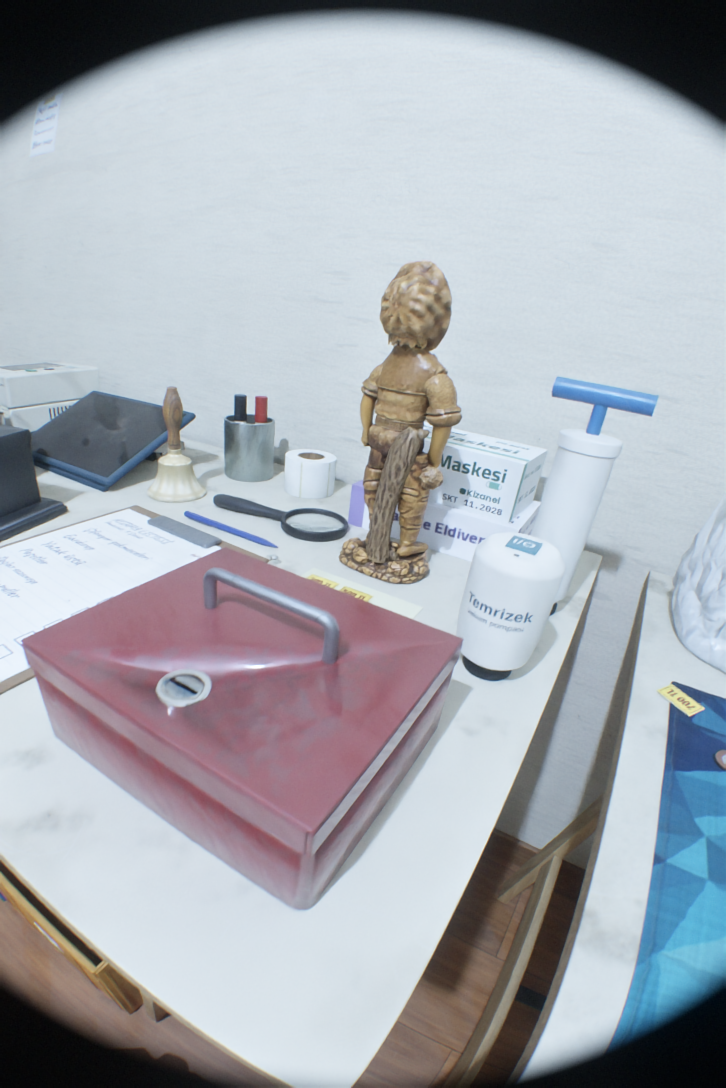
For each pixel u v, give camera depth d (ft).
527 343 2.087
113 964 0.675
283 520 2.091
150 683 0.844
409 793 1.012
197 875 0.808
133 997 2.142
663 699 1.353
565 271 1.904
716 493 1.936
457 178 1.950
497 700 1.295
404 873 0.853
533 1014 2.386
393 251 2.206
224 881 0.805
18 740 1.006
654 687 1.399
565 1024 0.627
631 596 2.269
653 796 1.045
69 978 2.290
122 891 0.762
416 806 0.985
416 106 1.896
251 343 2.781
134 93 2.494
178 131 2.471
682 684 1.414
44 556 1.682
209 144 2.419
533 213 1.872
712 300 1.693
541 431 2.198
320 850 0.690
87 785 0.937
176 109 2.420
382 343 2.406
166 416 2.157
